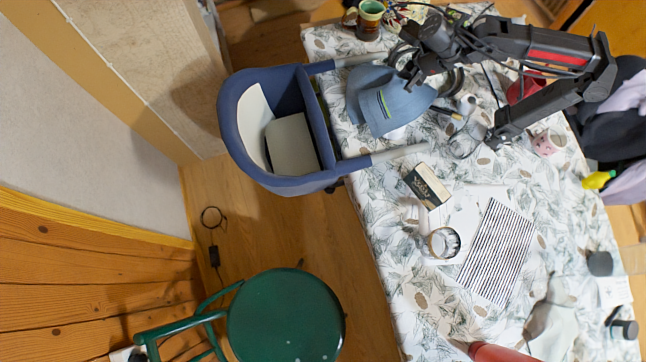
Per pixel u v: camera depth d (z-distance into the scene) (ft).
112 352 1.763
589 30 5.068
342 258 4.653
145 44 2.448
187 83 3.207
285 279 3.128
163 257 3.333
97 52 2.245
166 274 3.251
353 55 2.868
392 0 2.488
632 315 1.998
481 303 2.149
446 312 2.134
